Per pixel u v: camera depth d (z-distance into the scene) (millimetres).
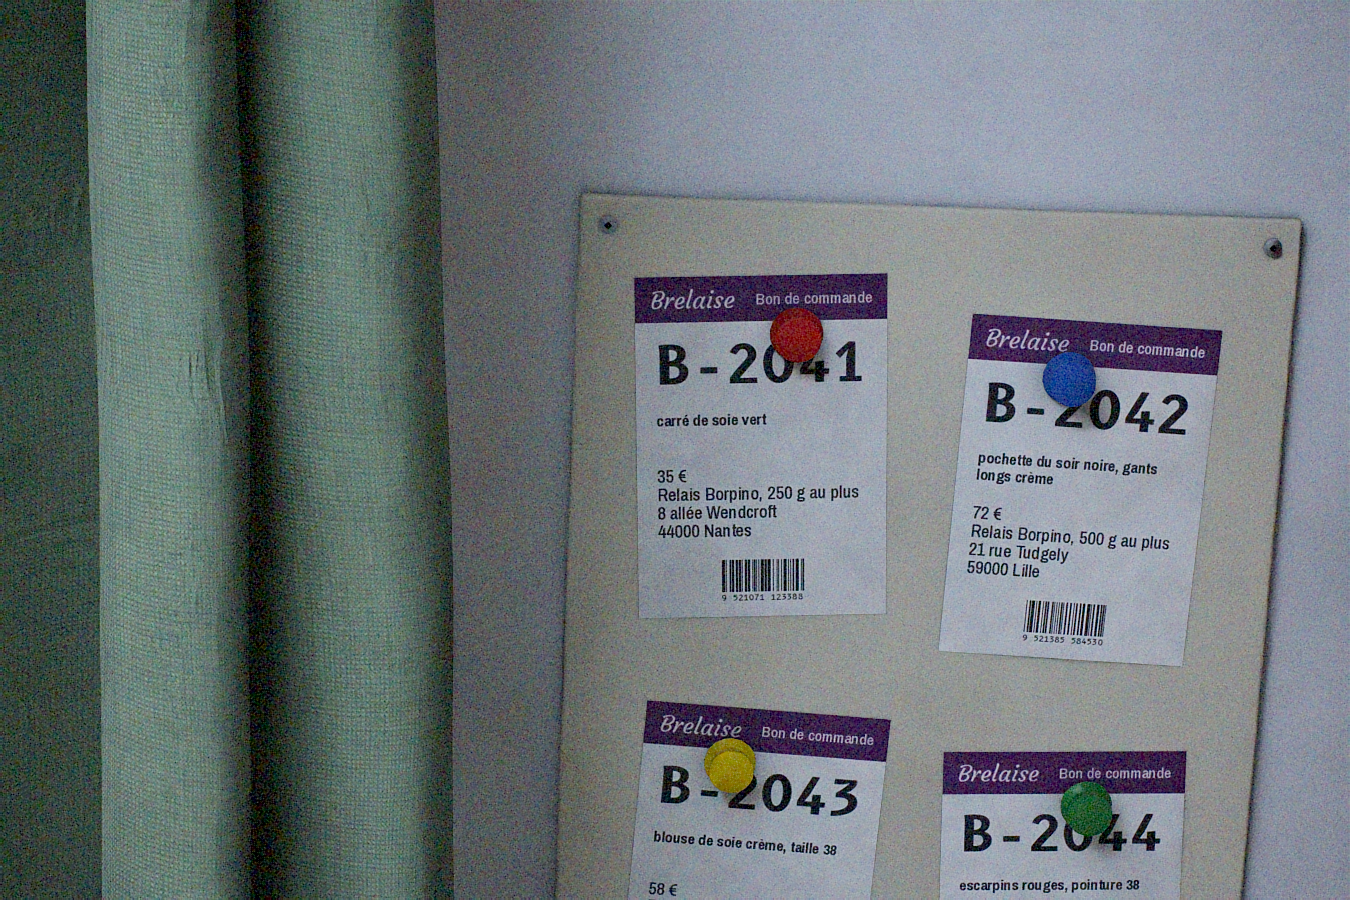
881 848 1486
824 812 1480
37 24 1180
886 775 1477
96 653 1258
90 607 1252
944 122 1410
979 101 1408
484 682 1467
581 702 1464
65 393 1225
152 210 1140
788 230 1414
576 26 1395
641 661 1461
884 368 1430
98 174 1160
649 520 1444
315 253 1184
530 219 1415
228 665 1182
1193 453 1443
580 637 1457
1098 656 1466
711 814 1479
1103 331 1429
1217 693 1472
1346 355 1441
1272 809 1493
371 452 1200
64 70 1198
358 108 1163
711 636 1459
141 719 1191
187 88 1127
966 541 1450
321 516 1213
